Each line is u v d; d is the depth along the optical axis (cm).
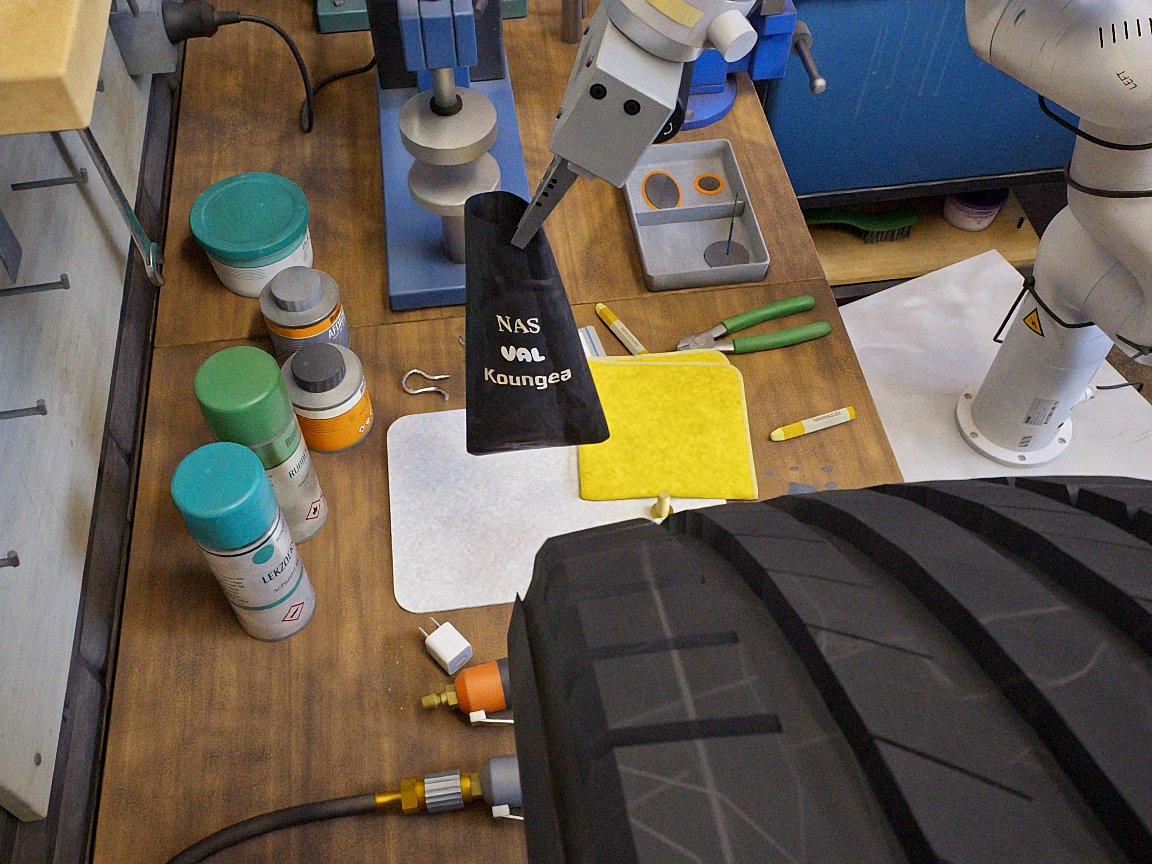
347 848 81.2
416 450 102.0
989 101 182.0
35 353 79.1
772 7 120.8
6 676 69.1
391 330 111.3
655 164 125.3
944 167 192.6
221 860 80.8
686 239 118.4
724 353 109.4
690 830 17.3
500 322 71.9
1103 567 23.1
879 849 17.3
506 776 80.5
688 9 51.3
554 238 119.1
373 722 86.9
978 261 140.8
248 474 76.9
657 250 117.4
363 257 117.5
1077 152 91.4
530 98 133.4
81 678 86.5
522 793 24.5
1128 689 19.1
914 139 186.4
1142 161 86.7
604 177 55.8
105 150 100.4
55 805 79.4
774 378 107.4
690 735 19.5
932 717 18.8
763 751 18.5
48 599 76.6
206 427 104.1
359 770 84.6
